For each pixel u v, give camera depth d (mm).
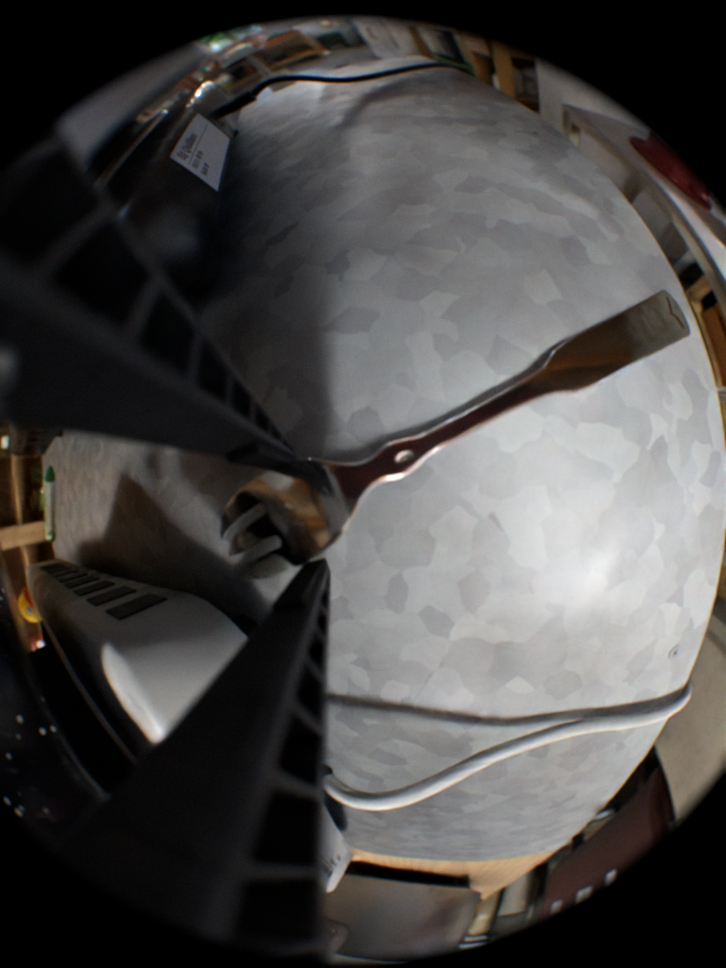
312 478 69
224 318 101
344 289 81
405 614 84
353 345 82
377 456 68
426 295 72
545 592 67
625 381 52
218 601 117
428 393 76
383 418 81
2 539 582
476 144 50
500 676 74
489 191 56
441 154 58
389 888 77
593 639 61
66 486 207
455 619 78
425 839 91
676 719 283
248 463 58
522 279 60
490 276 64
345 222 78
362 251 77
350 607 91
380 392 81
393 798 51
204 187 61
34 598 115
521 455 68
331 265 82
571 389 56
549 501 66
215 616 79
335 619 94
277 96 76
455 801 82
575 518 63
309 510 68
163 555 131
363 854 117
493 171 52
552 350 61
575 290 54
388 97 53
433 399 75
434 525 79
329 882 54
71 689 62
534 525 68
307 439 91
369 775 98
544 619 68
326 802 115
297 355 90
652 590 52
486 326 67
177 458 118
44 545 1053
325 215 80
